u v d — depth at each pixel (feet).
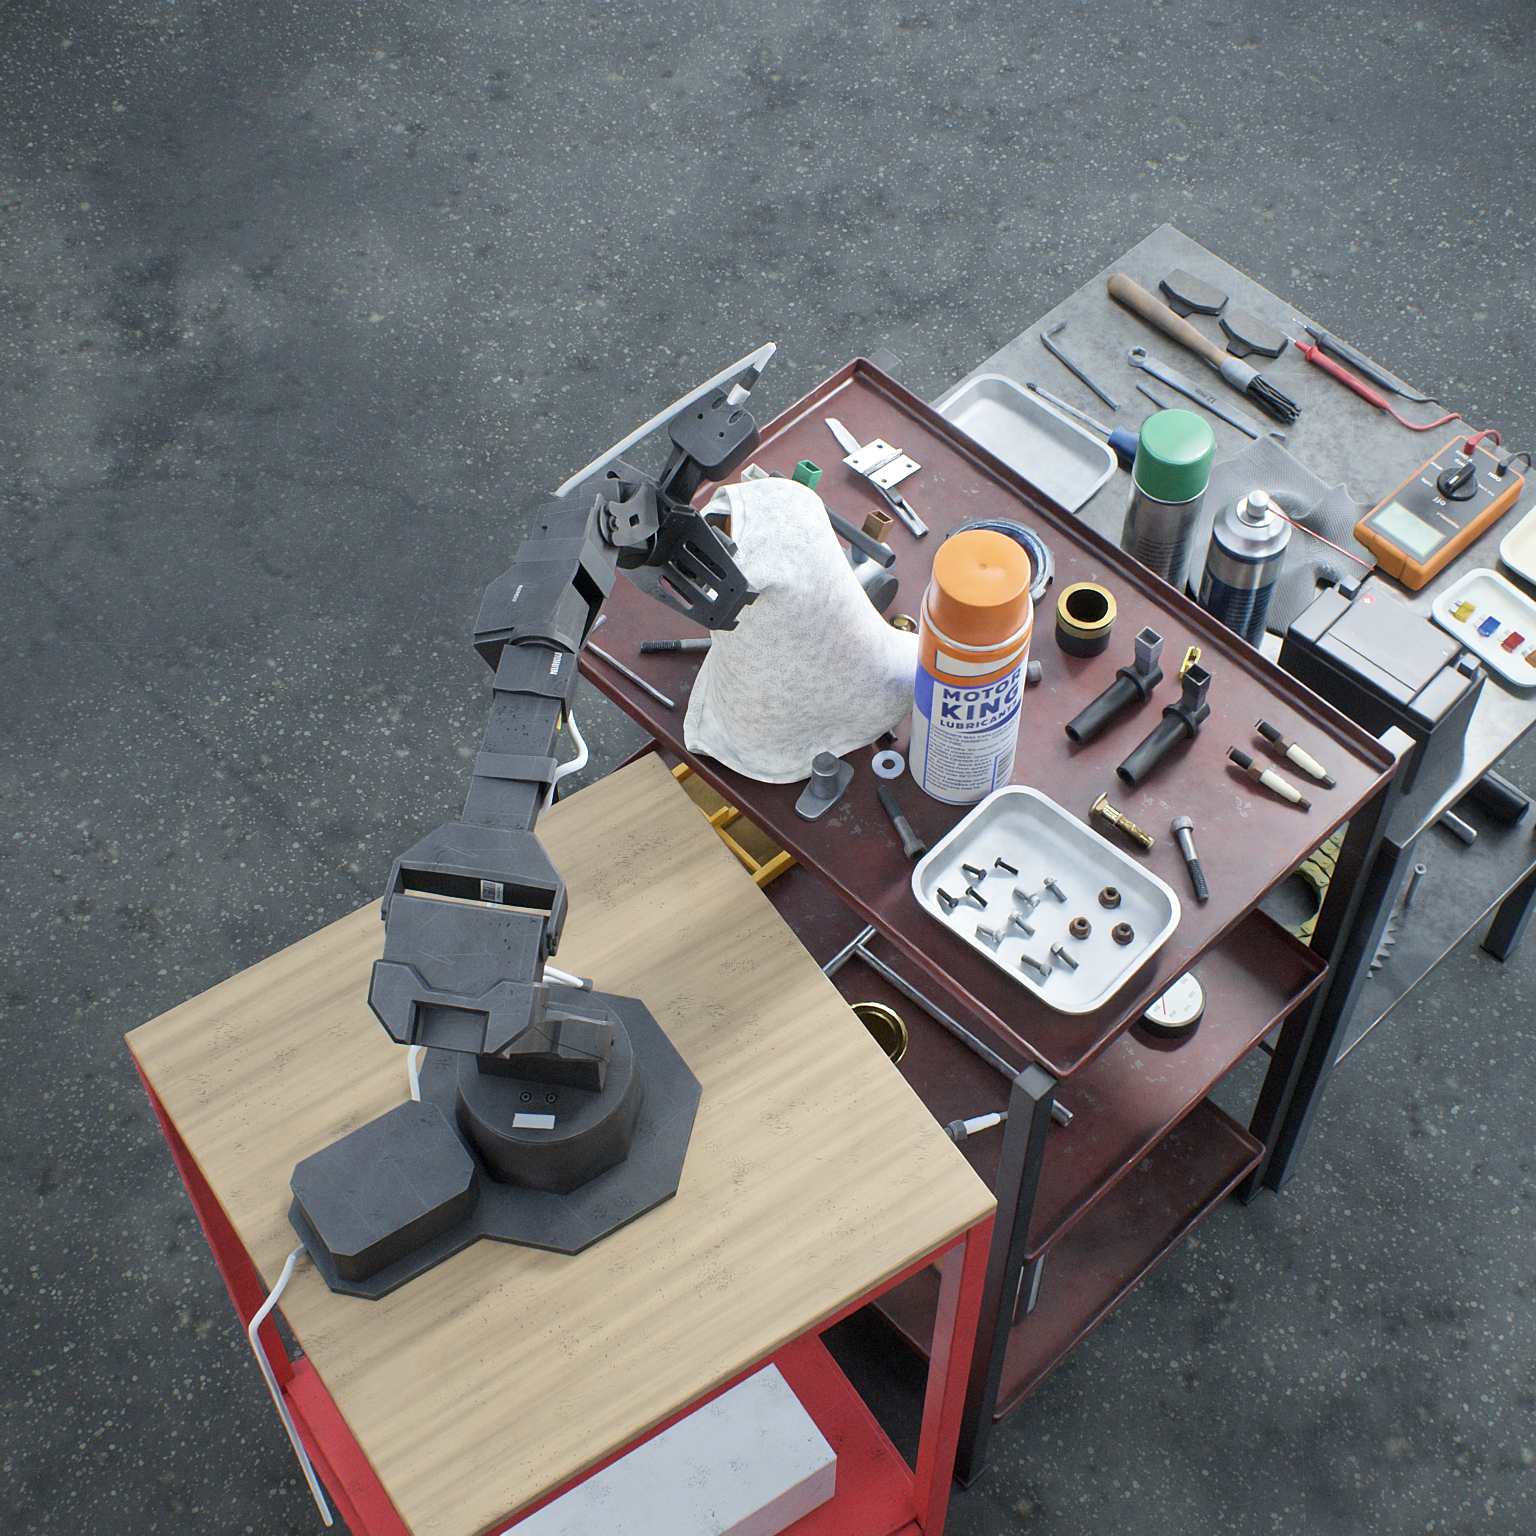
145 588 10.527
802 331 11.329
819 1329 6.092
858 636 6.466
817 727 6.743
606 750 10.086
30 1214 8.991
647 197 11.791
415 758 10.063
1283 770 6.863
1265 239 11.649
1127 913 6.605
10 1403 8.611
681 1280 6.052
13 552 10.631
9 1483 8.460
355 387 11.141
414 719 10.167
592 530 5.461
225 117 12.081
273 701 10.214
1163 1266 8.891
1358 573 7.774
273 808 9.932
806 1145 6.247
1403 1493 8.450
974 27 12.442
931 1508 7.796
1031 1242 7.242
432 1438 5.839
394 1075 6.350
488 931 4.931
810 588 6.285
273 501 10.785
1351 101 12.157
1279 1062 8.259
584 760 5.211
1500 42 12.389
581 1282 6.049
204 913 9.670
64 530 10.696
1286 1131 8.738
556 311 11.393
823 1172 6.207
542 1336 5.975
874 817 6.778
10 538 10.672
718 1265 6.074
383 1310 6.010
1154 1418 8.590
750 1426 7.723
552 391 11.130
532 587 5.401
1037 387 8.167
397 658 10.332
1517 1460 8.512
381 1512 7.912
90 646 10.363
